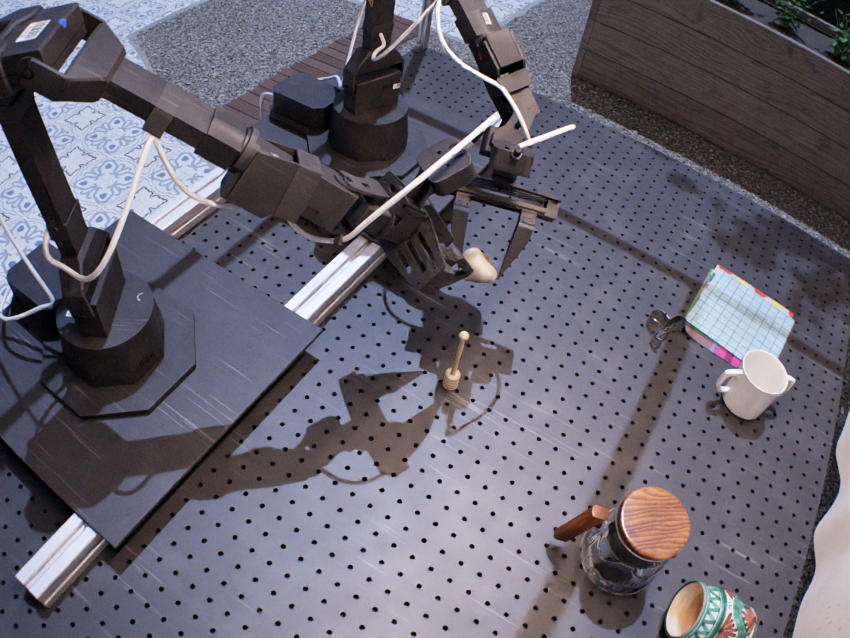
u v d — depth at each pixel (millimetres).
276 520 749
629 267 1088
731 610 645
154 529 720
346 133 1059
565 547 767
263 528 741
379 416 855
